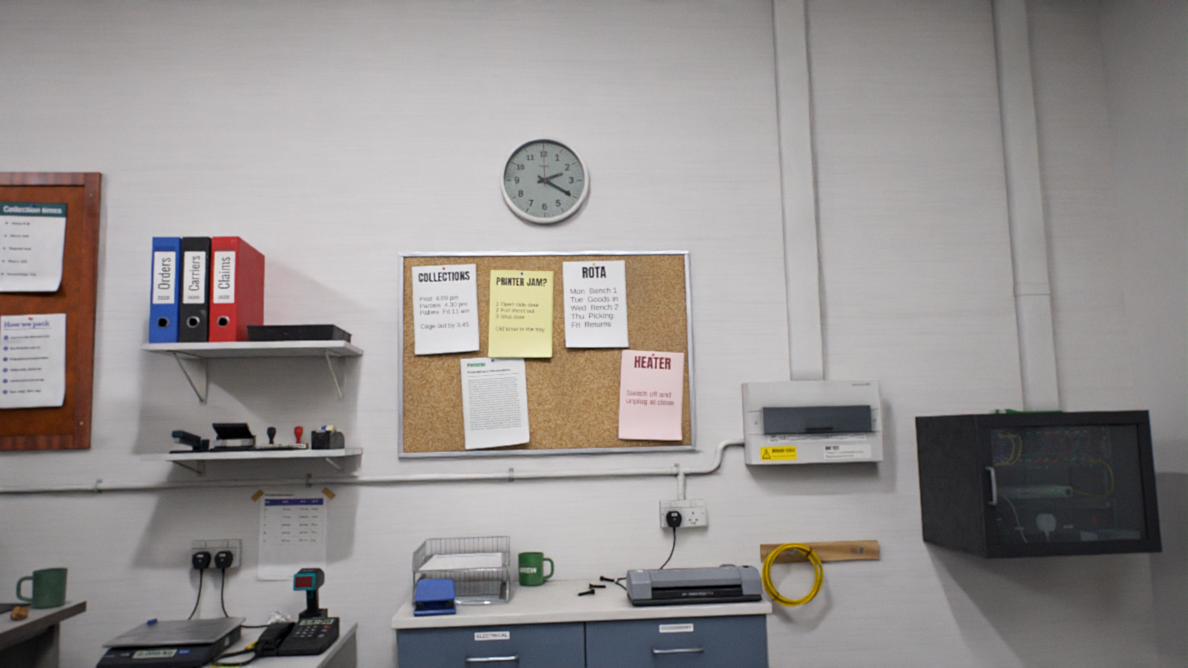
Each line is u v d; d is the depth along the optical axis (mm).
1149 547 2570
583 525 2861
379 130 2959
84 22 2924
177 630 2389
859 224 3051
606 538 2862
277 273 2878
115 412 2789
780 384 2865
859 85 3110
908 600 2914
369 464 2831
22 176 2831
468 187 2960
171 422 2798
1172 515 2883
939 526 2818
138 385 2804
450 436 2849
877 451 2864
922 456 2932
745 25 3103
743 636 2351
